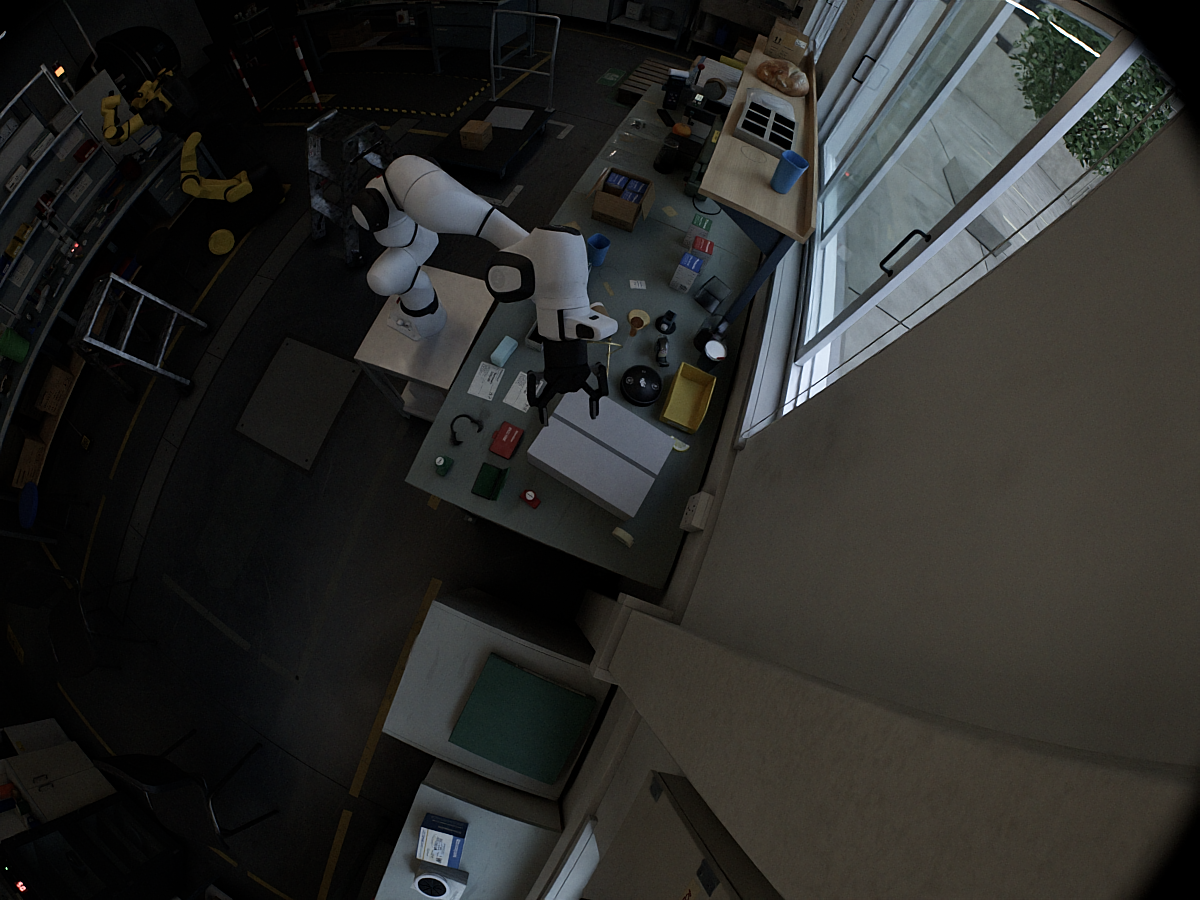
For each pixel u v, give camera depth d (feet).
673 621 2.928
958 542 0.906
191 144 4.442
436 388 4.421
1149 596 0.251
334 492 5.989
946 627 0.834
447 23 6.984
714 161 2.600
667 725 1.527
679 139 4.524
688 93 4.921
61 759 3.053
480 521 6.086
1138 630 0.256
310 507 5.902
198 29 7.217
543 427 3.372
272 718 5.060
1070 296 0.565
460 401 3.719
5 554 4.509
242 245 6.932
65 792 2.523
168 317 5.431
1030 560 0.623
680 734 1.386
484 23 6.908
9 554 4.551
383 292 3.334
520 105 7.535
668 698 1.655
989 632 0.678
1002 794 0.269
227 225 6.425
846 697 0.735
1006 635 0.620
